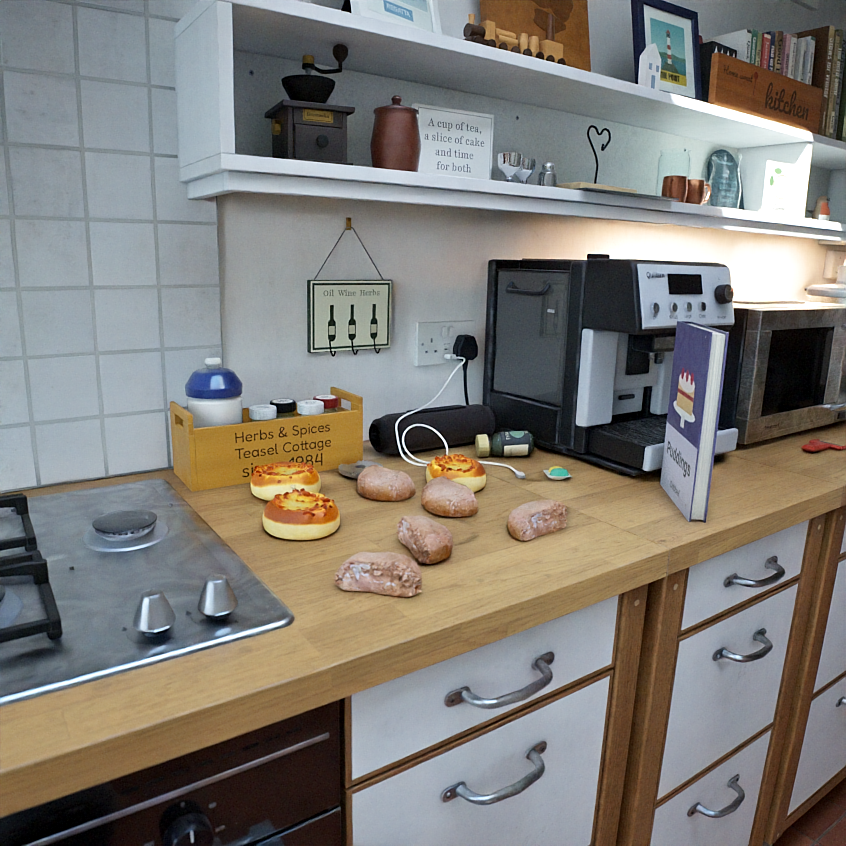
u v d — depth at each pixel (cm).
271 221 114.5
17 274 94.5
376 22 95.6
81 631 62.3
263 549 82.6
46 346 98.5
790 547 107.6
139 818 53.2
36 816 48.5
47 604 63.0
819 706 129.4
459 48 104.0
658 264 110.1
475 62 109.4
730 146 177.3
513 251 145.1
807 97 160.5
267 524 85.9
